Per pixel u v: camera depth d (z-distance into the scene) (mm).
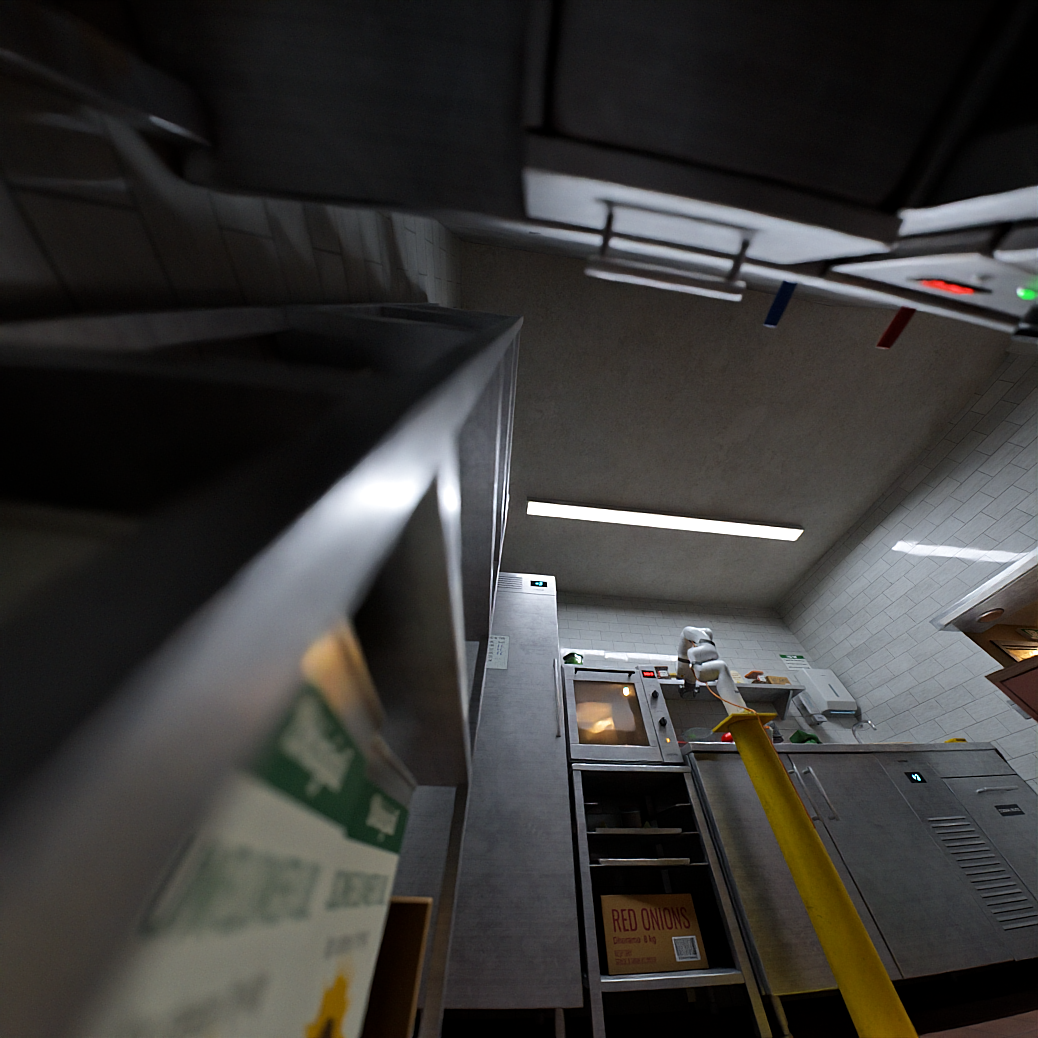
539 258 1496
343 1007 234
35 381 135
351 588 79
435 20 237
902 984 1299
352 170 294
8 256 195
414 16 235
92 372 134
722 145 203
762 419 1997
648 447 2128
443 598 237
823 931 893
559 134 202
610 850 1619
